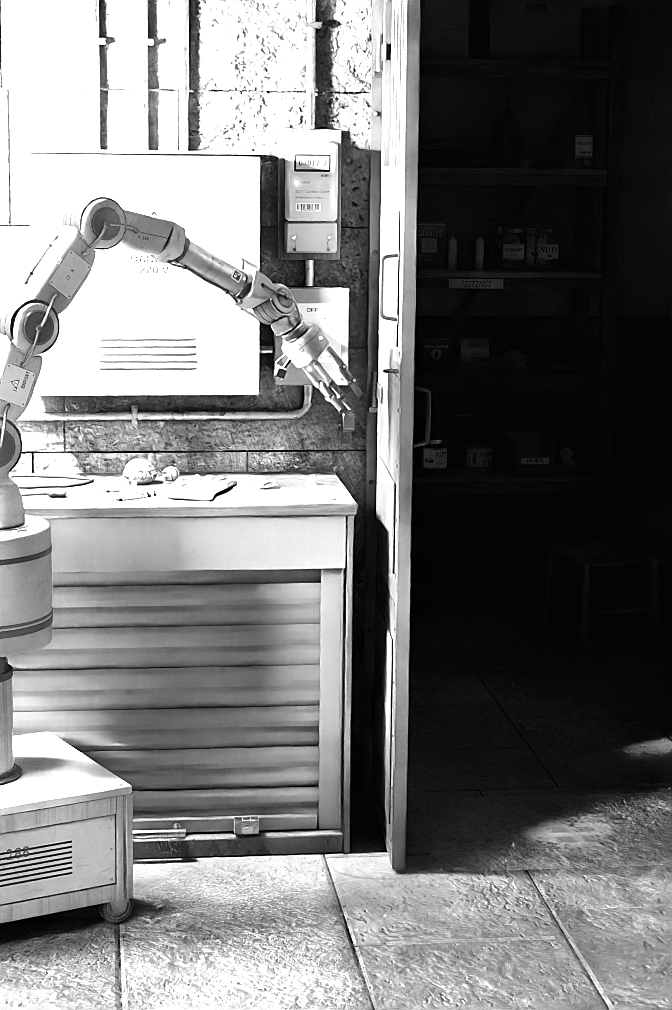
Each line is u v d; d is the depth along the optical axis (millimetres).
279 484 5093
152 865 4908
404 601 4749
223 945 4428
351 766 5463
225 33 5086
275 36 5101
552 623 7422
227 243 5009
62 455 5227
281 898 4705
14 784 4487
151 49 5072
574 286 7357
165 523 4809
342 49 5127
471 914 4621
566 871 4900
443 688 6525
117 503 4804
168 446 5252
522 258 7426
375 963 4340
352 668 5417
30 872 4394
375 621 5313
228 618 4961
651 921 4591
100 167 4940
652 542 7710
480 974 4289
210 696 4972
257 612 4967
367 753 5454
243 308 4770
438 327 7814
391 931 4516
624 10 7207
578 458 7910
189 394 5063
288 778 5014
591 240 7766
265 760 4998
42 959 4341
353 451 5320
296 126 5147
